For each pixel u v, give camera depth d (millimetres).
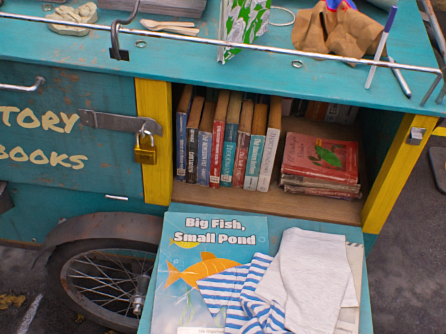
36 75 828
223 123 942
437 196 1912
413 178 1971
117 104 856
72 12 859
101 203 1097
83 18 858
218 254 945
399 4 1023
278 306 843
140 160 923
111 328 1429
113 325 1384
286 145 1073
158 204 1055
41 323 1422
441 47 792
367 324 876
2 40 811
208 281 899
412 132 827
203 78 783
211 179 1067
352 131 1265
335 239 980
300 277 887
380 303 1560
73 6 907
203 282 897
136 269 1271
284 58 843
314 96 778
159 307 858
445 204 1885
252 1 798
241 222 1004
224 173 1061
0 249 1583
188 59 817
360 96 784
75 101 862
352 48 822
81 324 1430
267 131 959
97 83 826
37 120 906
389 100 783
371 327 872
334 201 1090
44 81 832
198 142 993
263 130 977
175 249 945
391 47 898
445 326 1522
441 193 1925
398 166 893
